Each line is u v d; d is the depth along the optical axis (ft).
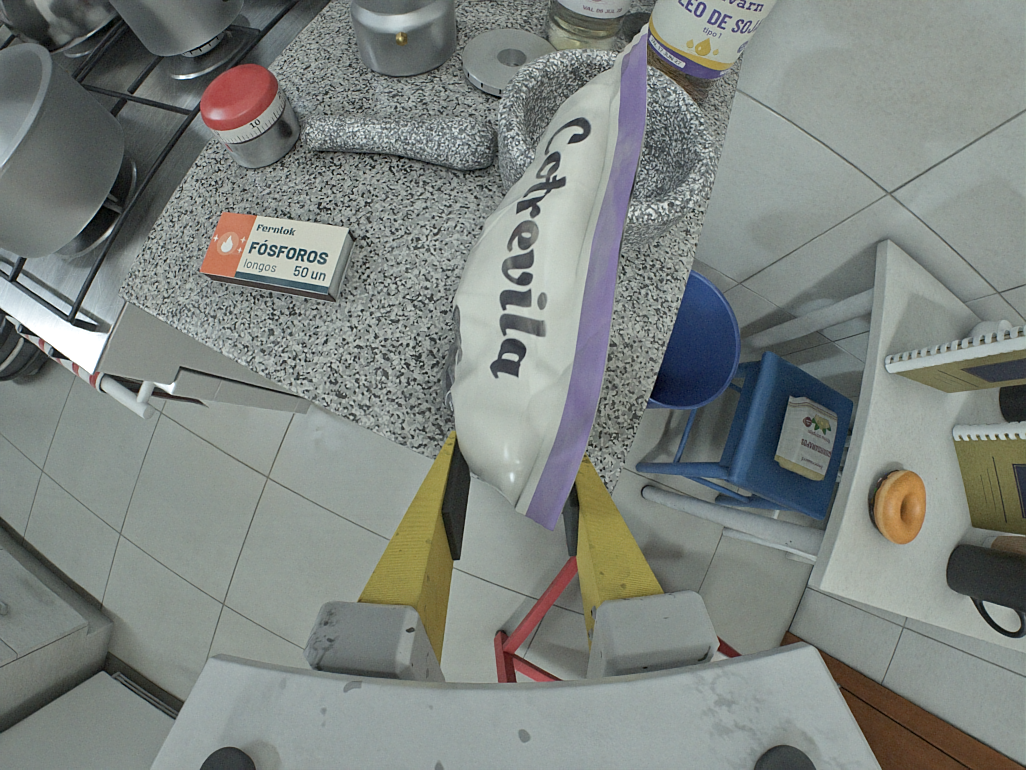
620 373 0.896
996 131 0.872
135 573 3.168
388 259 0.884
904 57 0.878
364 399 0.840
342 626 0.177
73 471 3.221
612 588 0.205
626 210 0.252
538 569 3.588
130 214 1.016
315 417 3.592
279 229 0.805
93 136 0.782
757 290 2.657
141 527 3.248
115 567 3.145
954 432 1.443
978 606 1.207
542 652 3.477
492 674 3.406
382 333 0.861
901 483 1.258
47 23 0.829
